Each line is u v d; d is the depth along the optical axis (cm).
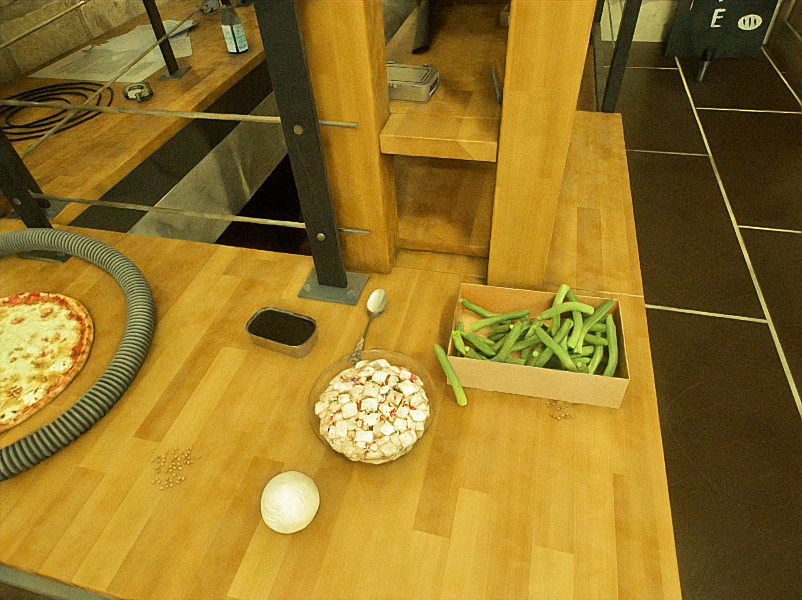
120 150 122.1
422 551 52.8
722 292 96.6
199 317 79.5
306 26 59.2
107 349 75.7
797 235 107.4
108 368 68.5
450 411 64.8
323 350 73.3
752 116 146.4
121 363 69.0
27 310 81.6
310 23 58.8
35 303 83.2
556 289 79.7
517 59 56.0
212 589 51.3
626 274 81.3
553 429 62.1
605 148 110.3
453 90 76.0
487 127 66.8
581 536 53.0
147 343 73.1
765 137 137.4
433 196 96.0
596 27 180.6
